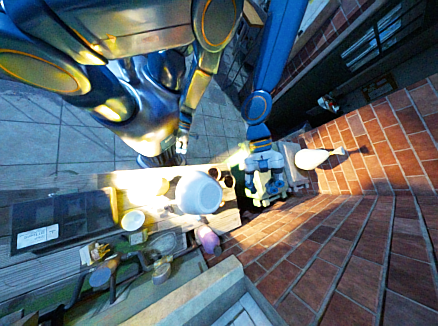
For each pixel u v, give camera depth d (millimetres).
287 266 385
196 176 357
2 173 823
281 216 831
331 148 1131
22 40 128
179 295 316
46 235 352
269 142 233
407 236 419
